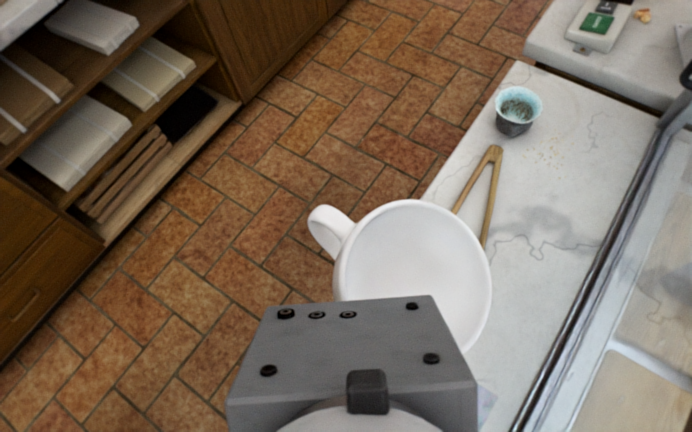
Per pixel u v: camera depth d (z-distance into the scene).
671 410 0.580
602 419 0.583
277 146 1.851
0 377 1.514
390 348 0.172
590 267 0.612
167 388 1.454
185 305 1.577
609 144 0.697
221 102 1.820
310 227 0.303
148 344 1.527
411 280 0.341
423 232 0.327
